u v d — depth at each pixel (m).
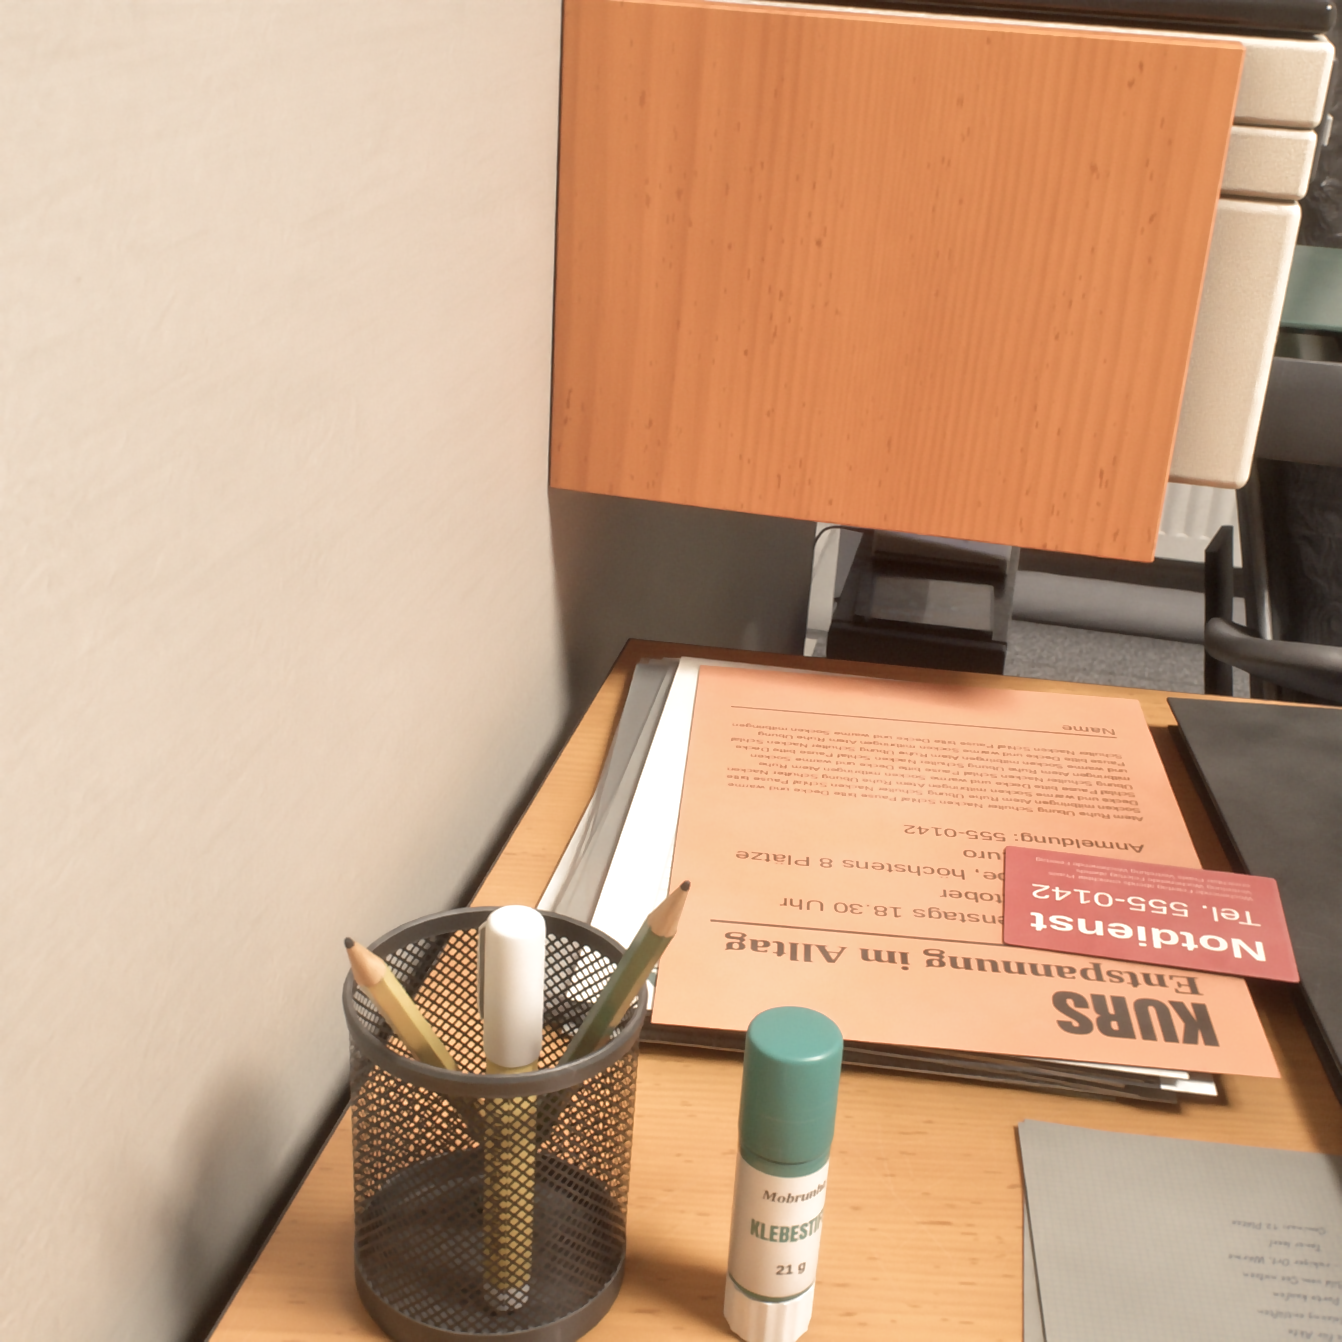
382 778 0.666
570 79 0.765
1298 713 0.877
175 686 0.487
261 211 0.499
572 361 0.813
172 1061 0.519
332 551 0.585
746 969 0.655
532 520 0.823
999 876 0.725
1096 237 0.746
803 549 1.916
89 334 0.418
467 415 0.706
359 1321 0.517
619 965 0.460
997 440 0.787
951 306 0.769
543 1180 0.571
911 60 0.734
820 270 0.774
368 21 0.555
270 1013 0.588
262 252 0.503
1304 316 0.840
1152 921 0.698
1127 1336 0.526
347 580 0.602
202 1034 0.537
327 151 0.538
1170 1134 0.614
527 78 0.723
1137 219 0.740
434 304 0.650
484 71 0.669
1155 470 0.779
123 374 0.436
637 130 0.767
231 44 0.468
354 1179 0.522
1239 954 0.680
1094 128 0.730
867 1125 0.608
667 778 0.786
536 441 0.811
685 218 0.778
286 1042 0.607
